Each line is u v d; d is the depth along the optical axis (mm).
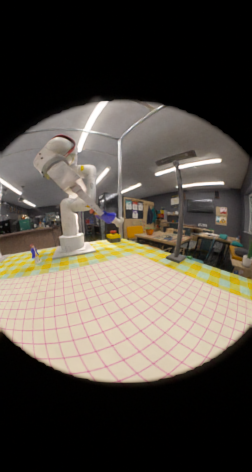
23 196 1699
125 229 2898
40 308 87
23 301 82
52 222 2789
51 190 2134
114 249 439
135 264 284
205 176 1221
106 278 211
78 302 127
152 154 978
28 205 2814
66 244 358
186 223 2838
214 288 124
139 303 132
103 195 2278
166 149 771
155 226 3672
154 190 3068
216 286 128
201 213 2223
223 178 935
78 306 117
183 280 181
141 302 134
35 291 123
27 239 1500
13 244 1247
